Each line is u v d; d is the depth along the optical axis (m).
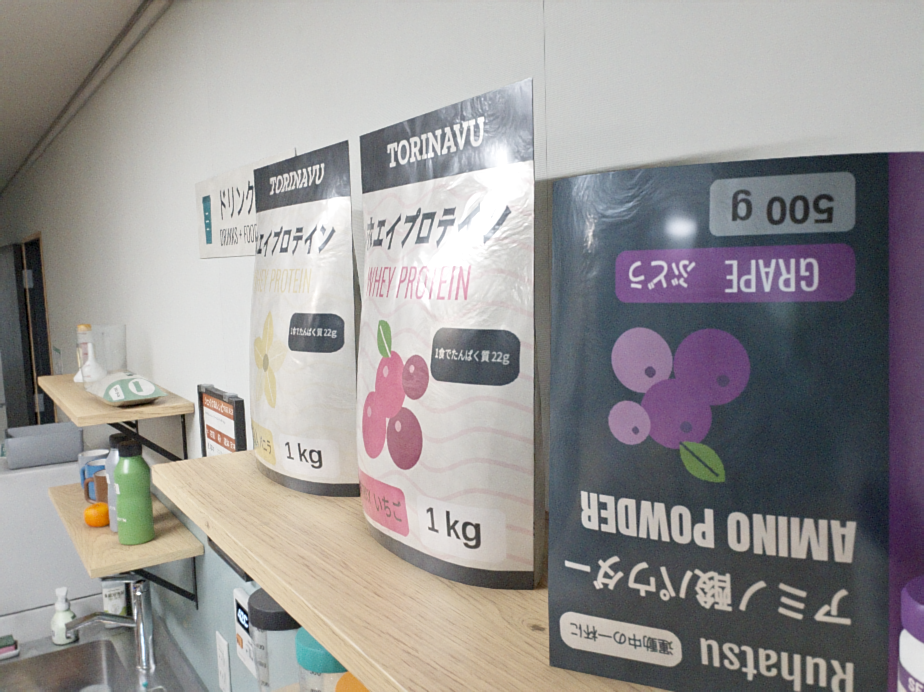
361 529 0.653
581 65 0.606
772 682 0.375
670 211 0.341
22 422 4.786
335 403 0.732
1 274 4.929
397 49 0.836
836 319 0.322
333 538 0.633
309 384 0.738
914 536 0.333
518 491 0.515
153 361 1.948
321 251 0.730
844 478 0.333
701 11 0.510
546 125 0.646
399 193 0.623
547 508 0.688
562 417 0.395
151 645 2.026
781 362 0.331
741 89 0.490
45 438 2.282
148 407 1.611
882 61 0.417
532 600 0.507
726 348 0.338
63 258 3.165
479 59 0.715
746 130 0.490
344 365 0.727
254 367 0.833
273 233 0.818
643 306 0.352
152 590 2.205
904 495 0.330
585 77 0.604
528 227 0.493
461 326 0.525
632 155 0.570
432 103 0.787
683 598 0.379
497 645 0.450
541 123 0.651
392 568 0.568
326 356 0.728
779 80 0.468
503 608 0.497
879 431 0.326
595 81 0.595
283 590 0.551
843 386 0.325
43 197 3.551
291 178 0.811
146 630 2.014
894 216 0.315
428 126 0.586
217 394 1.444
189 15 1.451
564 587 0.413
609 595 0.399
